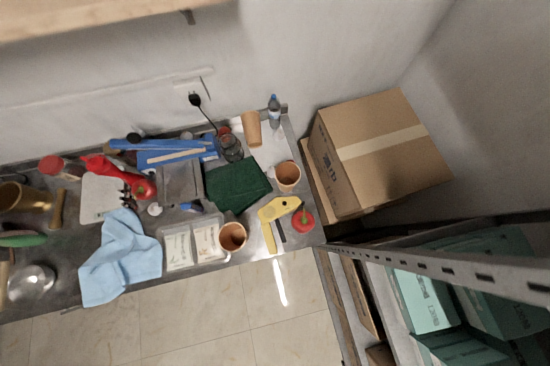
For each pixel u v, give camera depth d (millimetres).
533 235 502
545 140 443
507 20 458
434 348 427
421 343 450
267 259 1470
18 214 734
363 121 671
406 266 359
